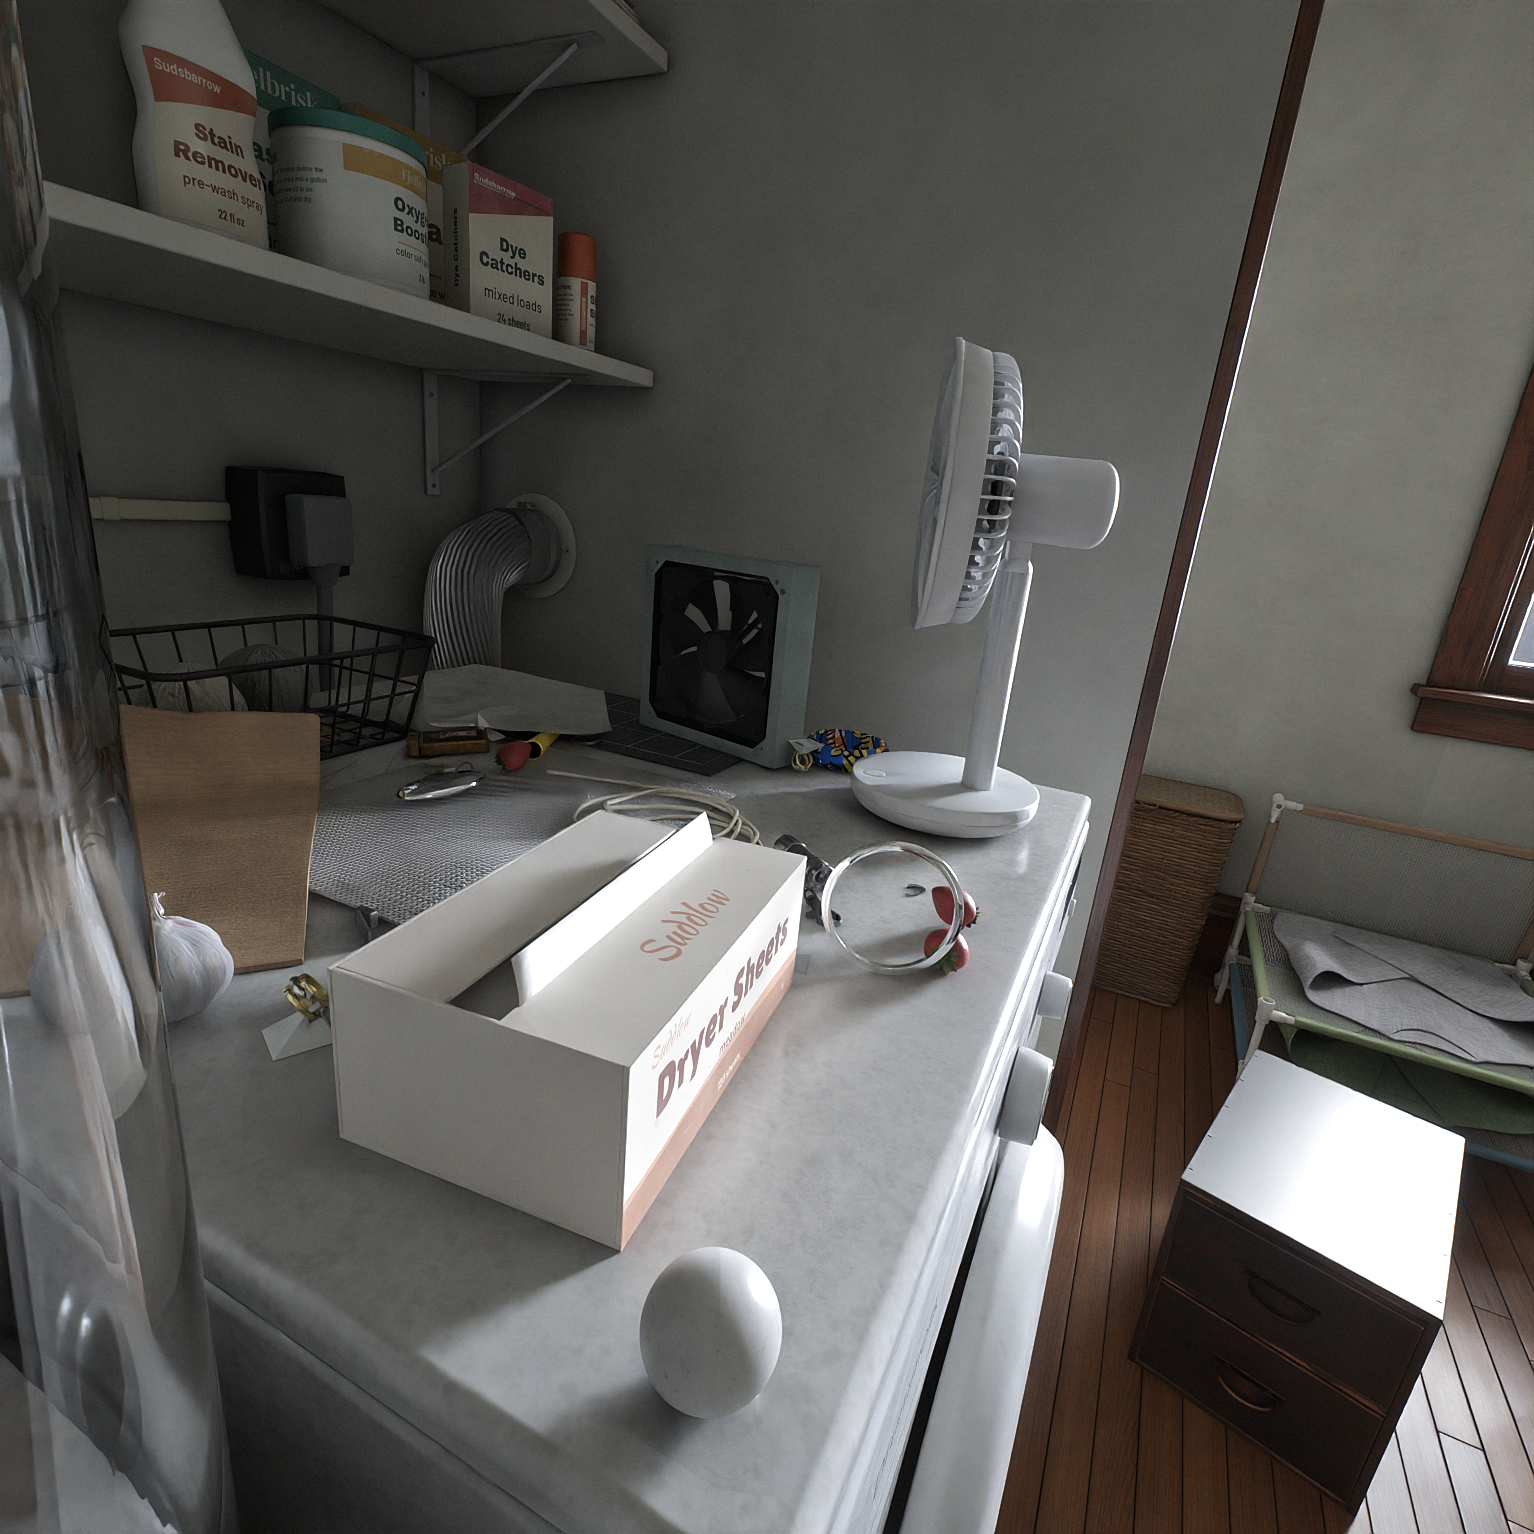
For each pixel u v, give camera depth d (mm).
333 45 927
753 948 346
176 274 646
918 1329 291
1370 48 1840
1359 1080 1775
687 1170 302
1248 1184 1197
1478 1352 1368
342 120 709
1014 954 475
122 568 850
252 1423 273
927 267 913
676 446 1095
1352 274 1943
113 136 770
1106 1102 1882
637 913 335
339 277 680
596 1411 221
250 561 934
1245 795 2296
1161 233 815
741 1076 354
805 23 909
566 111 1052
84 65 741
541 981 279
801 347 993
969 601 644
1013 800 644
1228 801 2188
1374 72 1847
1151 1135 1792
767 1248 274
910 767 702
